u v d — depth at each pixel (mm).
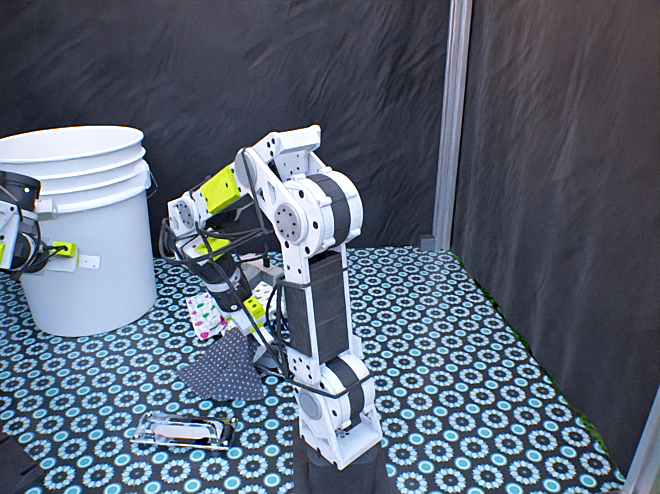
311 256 558
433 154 1304
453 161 1270
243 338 917
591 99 720
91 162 871
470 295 1143
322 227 510
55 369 896
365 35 1171
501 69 1018
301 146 541
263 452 722
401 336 994
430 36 1189
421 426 768
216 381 867
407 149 1297
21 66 1126
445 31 1185
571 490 653
